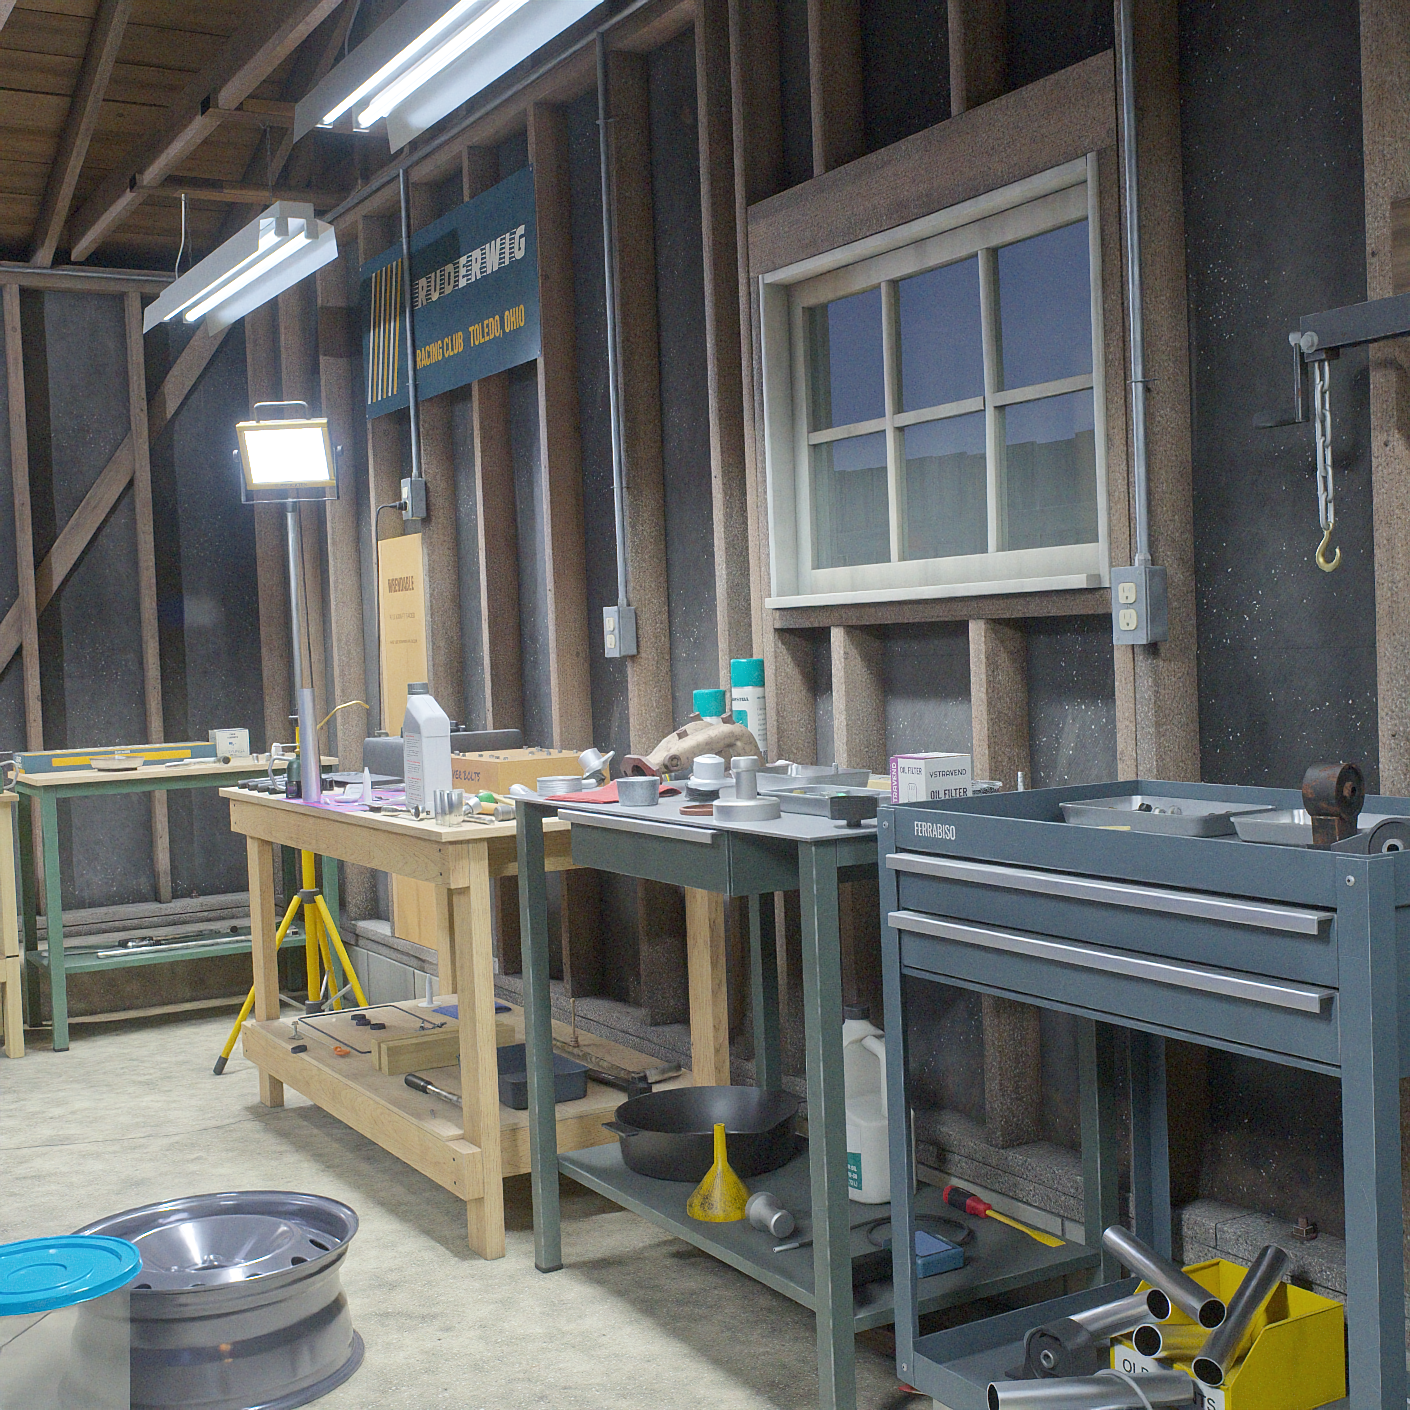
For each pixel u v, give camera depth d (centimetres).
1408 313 208.2
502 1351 287.9
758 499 350.4
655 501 400.5
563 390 433.5
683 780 341.1
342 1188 379.0
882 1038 299.0
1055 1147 296.0
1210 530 261.1
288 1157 404.1
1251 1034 181.4
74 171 564.1
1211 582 261.4
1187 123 260.5
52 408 624.9
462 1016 334.6
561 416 433.4
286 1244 282.9
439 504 504.0
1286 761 251.1
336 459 492.1
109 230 572.6
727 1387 270.6
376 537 497.2
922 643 322.4
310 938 496.3
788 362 346.8
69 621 628.7
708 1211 286.2
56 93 548.3
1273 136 247.2
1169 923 190.6
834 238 323.5
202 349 648.4
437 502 503.7
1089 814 241.4
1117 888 193.9
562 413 433.5
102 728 634.5
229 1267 273.2
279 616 646.6
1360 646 239.4
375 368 529.5
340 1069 392.3
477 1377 278.0
